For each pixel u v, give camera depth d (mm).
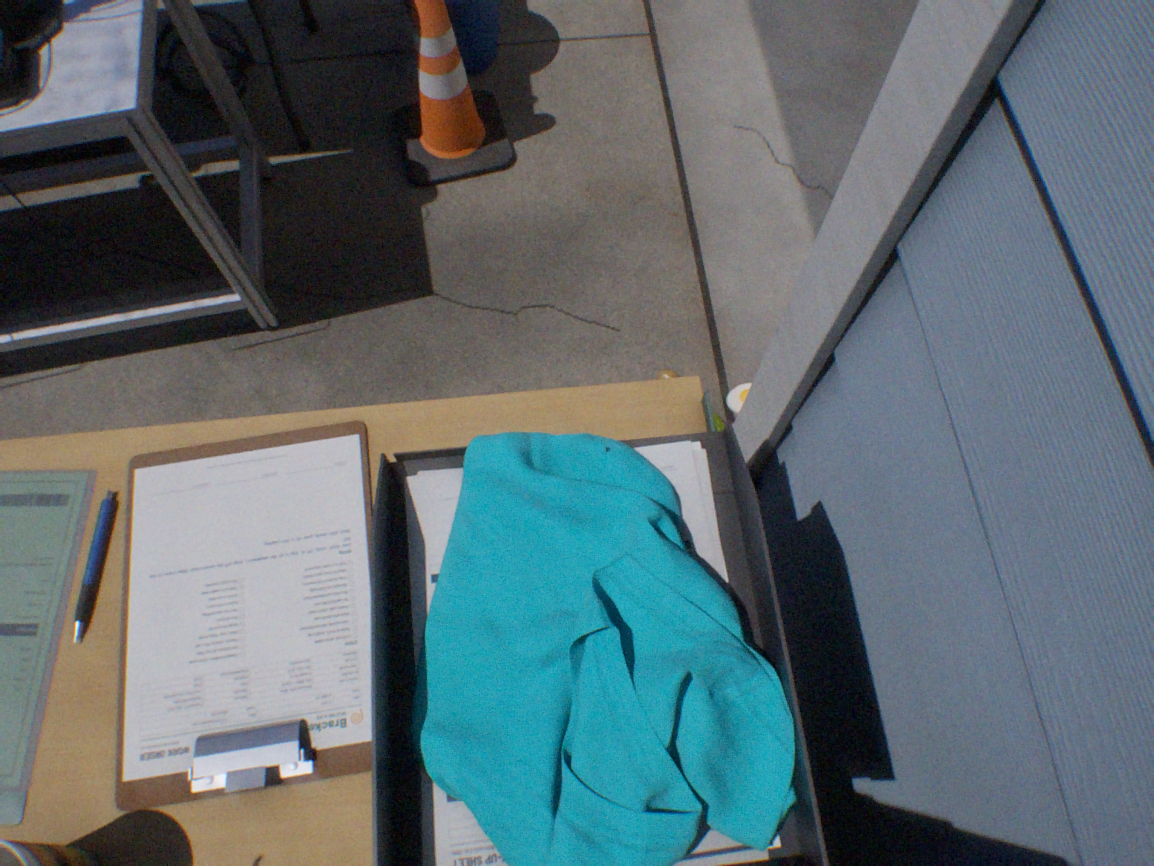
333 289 1842
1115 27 388
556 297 1835
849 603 839
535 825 474
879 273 703
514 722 511
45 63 1219
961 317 564
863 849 863
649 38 2178
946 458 616
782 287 1850
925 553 657
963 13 480
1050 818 513
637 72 2125
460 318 1811
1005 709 558
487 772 488
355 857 616
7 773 636
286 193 1954
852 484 814
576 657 521
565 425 767
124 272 1860
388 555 554
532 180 1973
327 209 1935
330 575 703
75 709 658
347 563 708
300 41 2170
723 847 488
